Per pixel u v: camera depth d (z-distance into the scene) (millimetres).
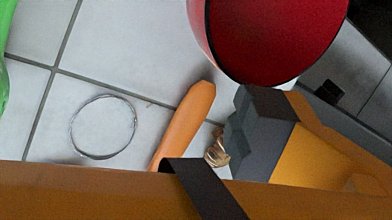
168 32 267
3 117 264
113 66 269
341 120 470
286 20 257
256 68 257
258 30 264
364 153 66
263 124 74
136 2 244
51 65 252
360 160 63
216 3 248
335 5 229
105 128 302
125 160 331
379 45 1118
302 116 74
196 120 305
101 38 252
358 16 1182
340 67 540
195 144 349
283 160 78
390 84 610
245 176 84
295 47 254
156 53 275
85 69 263
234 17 259
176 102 310
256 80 246
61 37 242
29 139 283
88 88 274
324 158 69
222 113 336
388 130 700
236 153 84
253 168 82
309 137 70
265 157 80
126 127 309
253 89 81
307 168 73
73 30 242
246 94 80
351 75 559
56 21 234
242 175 84
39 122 277
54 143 294
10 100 258
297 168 75
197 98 290
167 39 270
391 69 585
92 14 239
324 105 439
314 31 245
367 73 570
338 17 229
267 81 246
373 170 61
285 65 253
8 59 239
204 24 199
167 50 276
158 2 249
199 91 287
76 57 255
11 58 239
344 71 548
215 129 343
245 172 83
